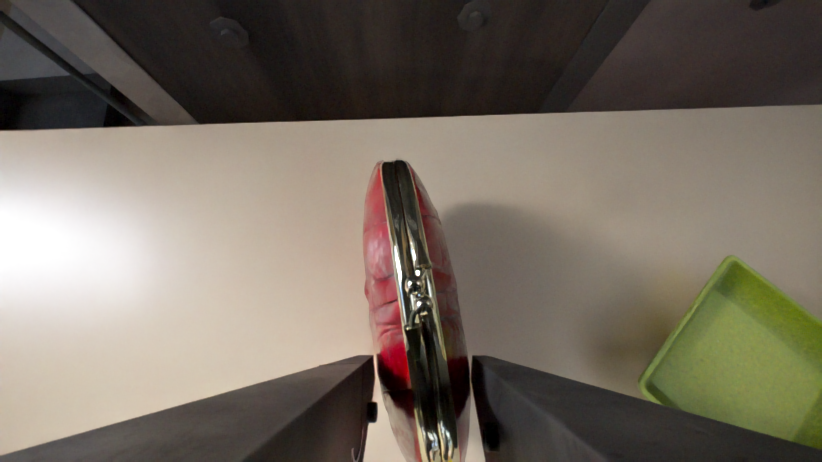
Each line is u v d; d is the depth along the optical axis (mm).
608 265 184
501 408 71
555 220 192
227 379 168
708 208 194
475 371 105
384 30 307
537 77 388
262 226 191
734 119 211
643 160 203
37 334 174
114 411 164
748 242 188
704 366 164
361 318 176
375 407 99
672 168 201
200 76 340
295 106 398
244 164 202
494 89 402
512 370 81
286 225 191
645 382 149
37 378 168
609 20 316
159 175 200
